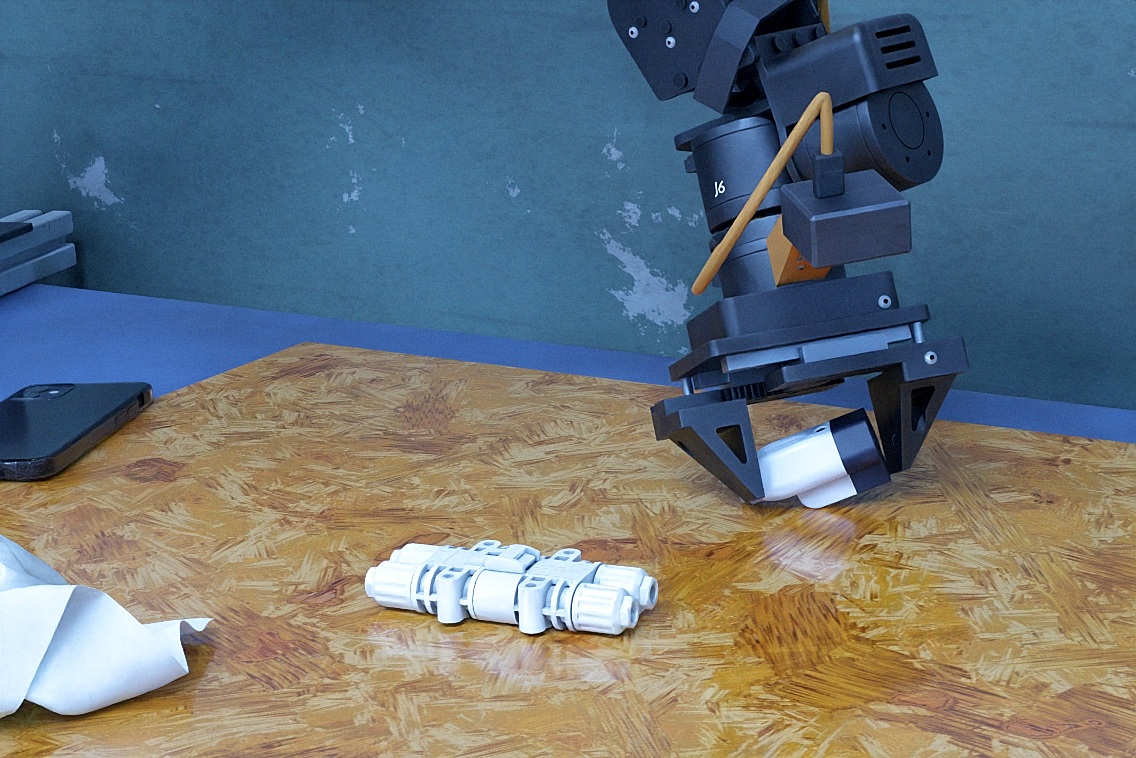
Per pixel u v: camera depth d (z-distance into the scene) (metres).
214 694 0.802
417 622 0.864
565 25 1.324
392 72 1.400
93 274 1.585
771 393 0.986
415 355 1.273
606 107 1.324
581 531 0.962
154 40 1.498
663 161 1.312
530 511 0.991
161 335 1.354
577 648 0.832
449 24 1.368
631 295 1.348
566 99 1.337
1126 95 1.155
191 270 1.534
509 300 1.397
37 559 0.851
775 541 0.940
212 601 0.895
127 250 1.561
